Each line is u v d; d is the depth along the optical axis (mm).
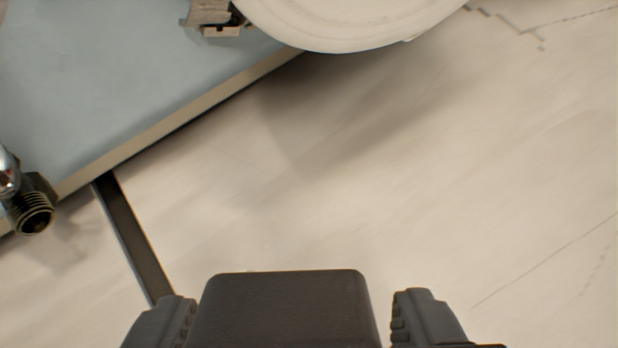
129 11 320
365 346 102
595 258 316
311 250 352
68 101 337
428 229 344
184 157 406
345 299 119
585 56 379
